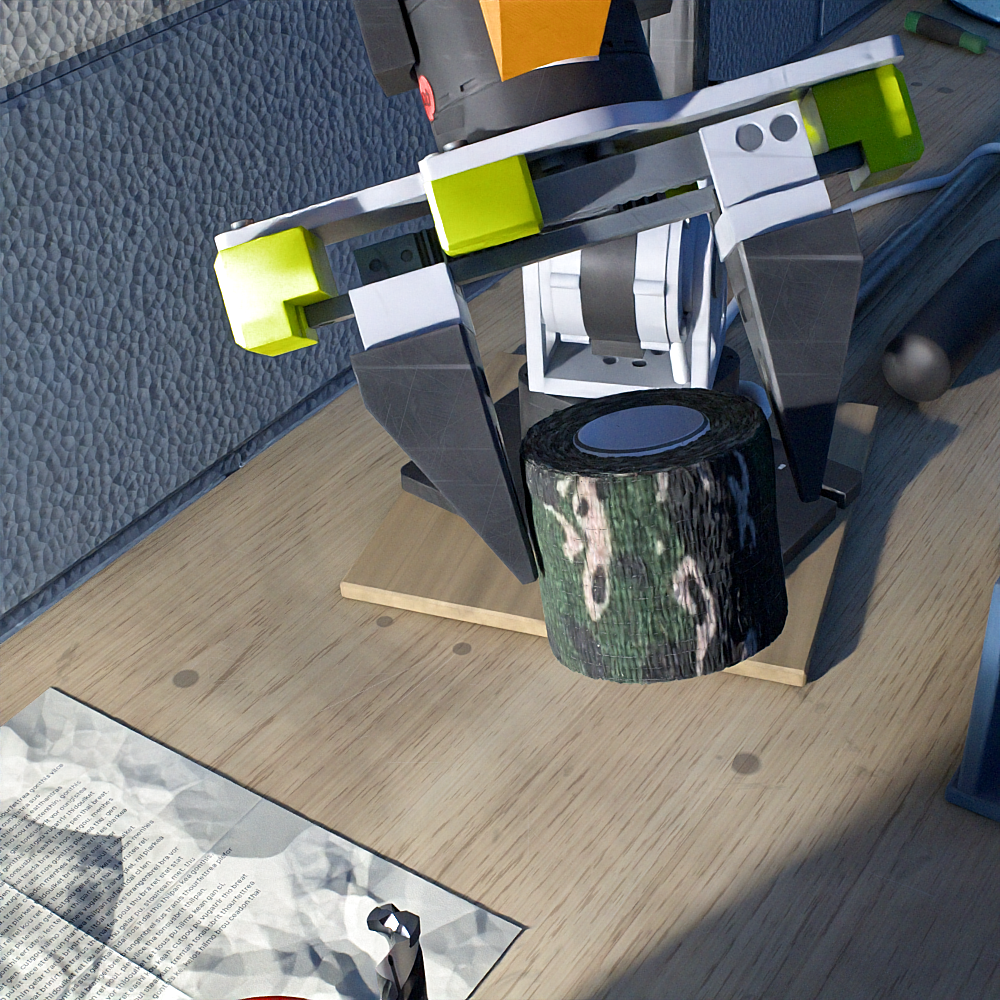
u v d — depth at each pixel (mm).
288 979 521
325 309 364
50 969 527
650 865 557
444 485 349
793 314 340
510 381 812
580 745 608
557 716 622
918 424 781
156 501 736
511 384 810
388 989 413
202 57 673
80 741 619
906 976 512
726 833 568
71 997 518
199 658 659
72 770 606
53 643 670
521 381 685
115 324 679
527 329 657
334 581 698
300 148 746
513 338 866
